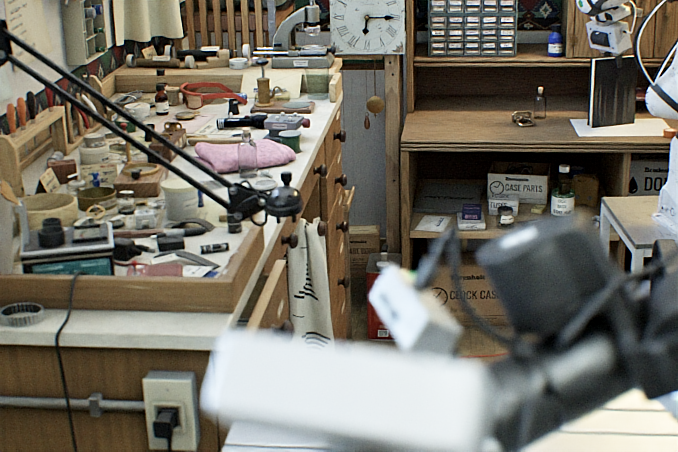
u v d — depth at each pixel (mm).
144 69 3165
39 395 1713
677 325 644
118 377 1687
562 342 665
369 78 4071
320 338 2527
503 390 677
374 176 4192
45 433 1735
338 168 3069
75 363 1687
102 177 2318
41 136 2582
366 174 4193
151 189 2230
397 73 3600
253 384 376
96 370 1687
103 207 2130
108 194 2217
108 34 3144
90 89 1778
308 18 3100
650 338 651
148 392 1650
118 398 1699
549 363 680
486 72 3981
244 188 1818
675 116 2985
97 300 1710
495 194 3754
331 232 2932
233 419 384
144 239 2009
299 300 2461
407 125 3640
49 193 2128
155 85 3106
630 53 3644
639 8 3464
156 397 1652
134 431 1716
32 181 2359
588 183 3751
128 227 2070
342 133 2938
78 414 1717
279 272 1911
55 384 1704
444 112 3790
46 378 1702
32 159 2488
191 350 1658
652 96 2980
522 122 3641
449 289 3756
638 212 3156
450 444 349
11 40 1765
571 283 668
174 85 3100
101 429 1721
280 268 1928
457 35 3819
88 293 1707
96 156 2452
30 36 2575
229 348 385
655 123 3589
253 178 2338
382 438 357
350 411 363
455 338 632
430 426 353
